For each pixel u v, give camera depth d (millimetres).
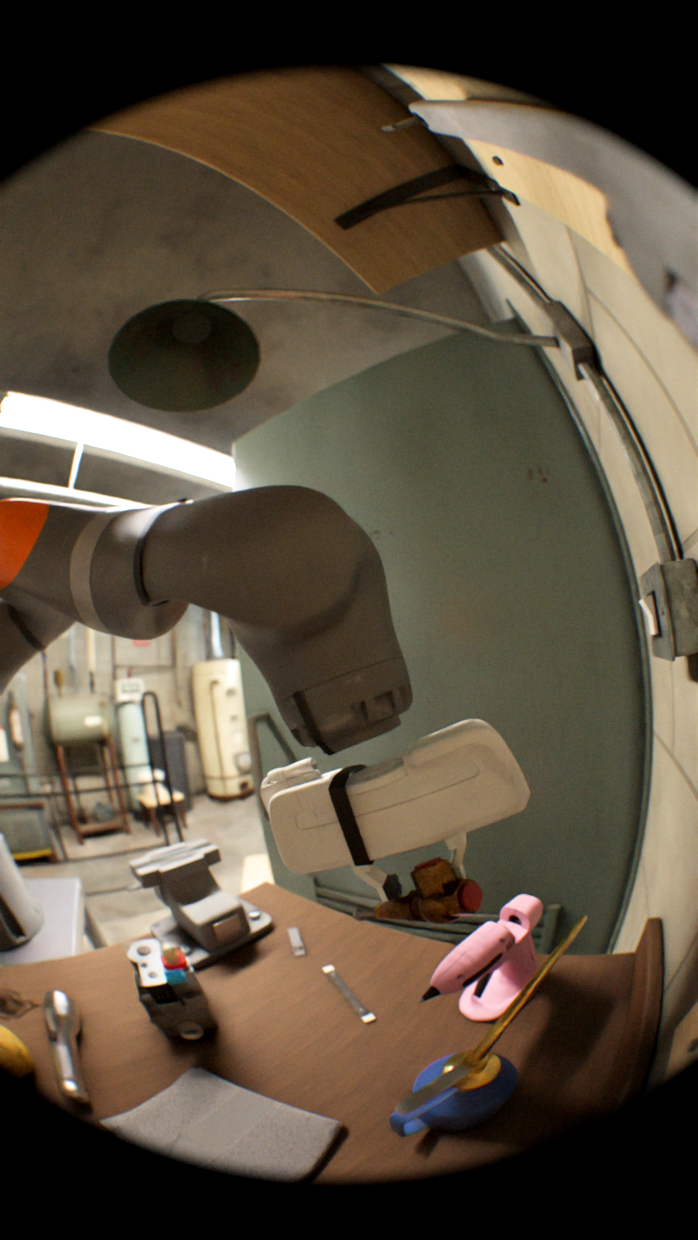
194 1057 119
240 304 1009
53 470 1711
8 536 242
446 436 619
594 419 362
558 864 454
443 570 617
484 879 523
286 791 250
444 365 620
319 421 792
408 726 636
